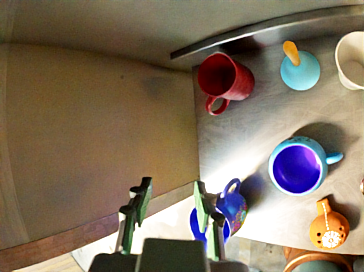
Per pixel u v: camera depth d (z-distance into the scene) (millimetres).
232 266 93
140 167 447
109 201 379
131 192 199
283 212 360
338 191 285
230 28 306
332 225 259
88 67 345
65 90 311
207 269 70
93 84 355
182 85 573
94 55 353
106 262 87
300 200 336
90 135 352
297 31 266
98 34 282
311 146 269
